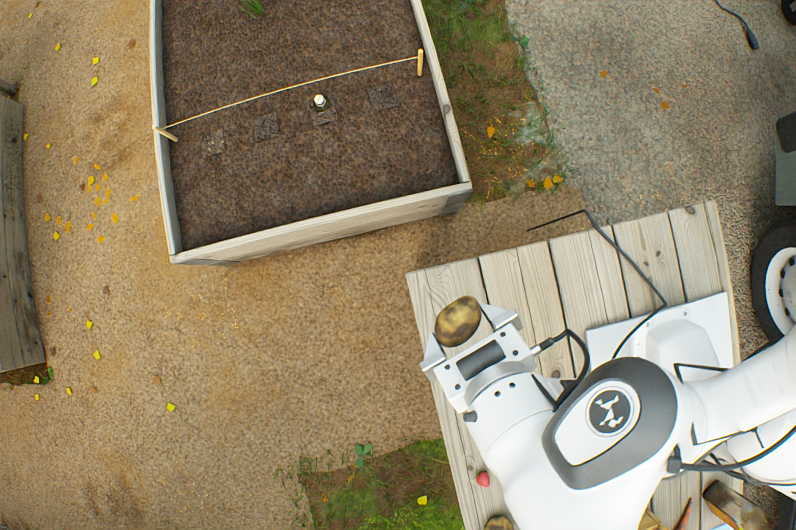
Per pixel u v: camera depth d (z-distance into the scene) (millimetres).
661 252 728
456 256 1506
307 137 1153
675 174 1514
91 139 1527
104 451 1482
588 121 1522
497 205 1512
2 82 1431
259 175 1153
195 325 1500
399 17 1165
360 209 1096
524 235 1508
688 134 1520
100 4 1551
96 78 1531
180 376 1493
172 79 1161
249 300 1503
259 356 1496
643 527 653
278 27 1166
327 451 1484
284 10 1169
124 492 1475
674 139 1519
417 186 1150
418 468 1483
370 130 1153
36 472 1475
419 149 1154
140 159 1522
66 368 1494
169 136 1104
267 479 1479
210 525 1472
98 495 1474
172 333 1499
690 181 1513
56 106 1534
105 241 1512
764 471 346
